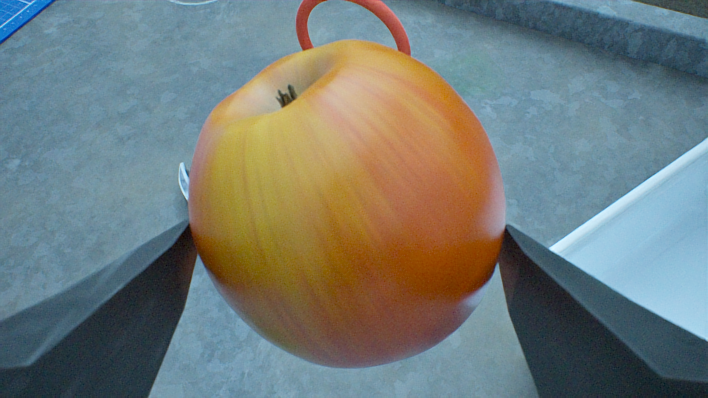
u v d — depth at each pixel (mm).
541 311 104
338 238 90
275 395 308
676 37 424
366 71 98
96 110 441
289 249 93
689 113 418
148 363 105
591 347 88
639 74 443
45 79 464
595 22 446
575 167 392
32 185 400
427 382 310
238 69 464
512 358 316
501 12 481
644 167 390
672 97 428
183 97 447
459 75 450
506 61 458
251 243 95
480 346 320
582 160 396
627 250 342
